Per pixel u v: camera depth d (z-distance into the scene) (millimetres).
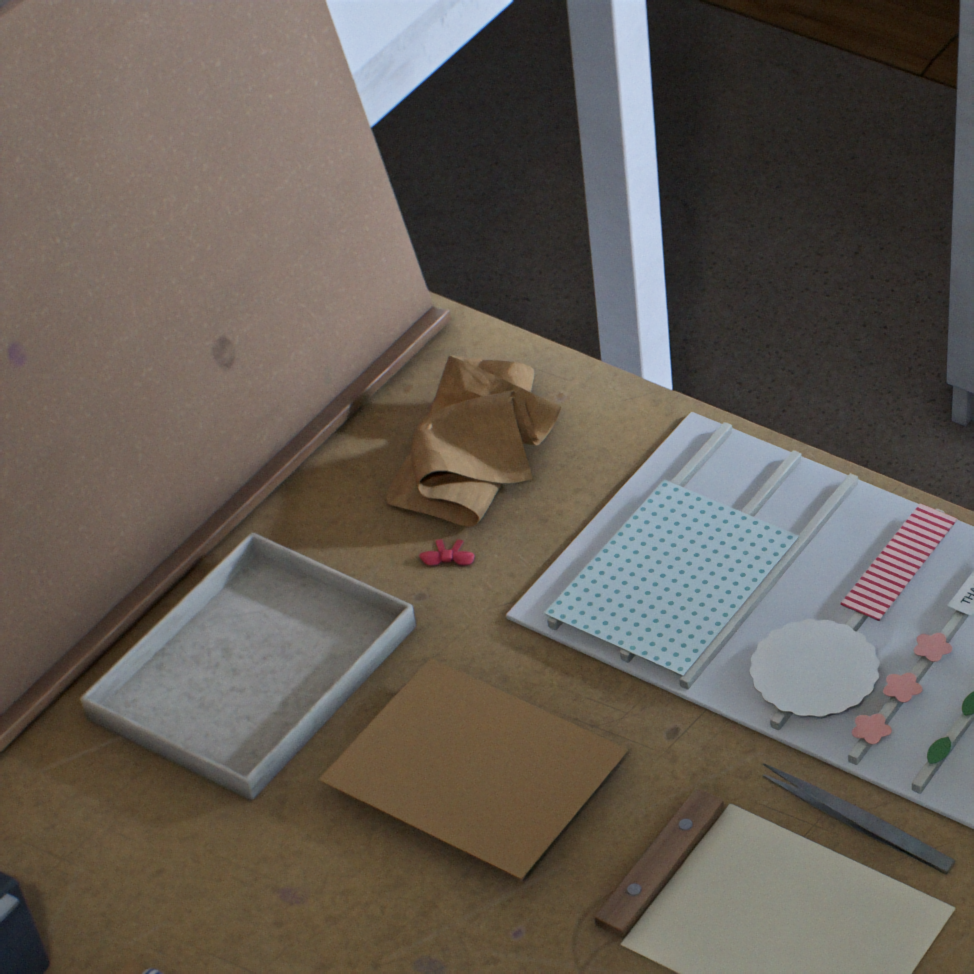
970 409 2759
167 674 1456
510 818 1378
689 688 1451
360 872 1368
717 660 1466
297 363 1565
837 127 3121
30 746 1424
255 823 1389
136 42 1400
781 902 1355
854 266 2945
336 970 1325
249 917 1347
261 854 1375
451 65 3199
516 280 2923
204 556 1515
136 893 1357
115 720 1419
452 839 1368
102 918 1346
